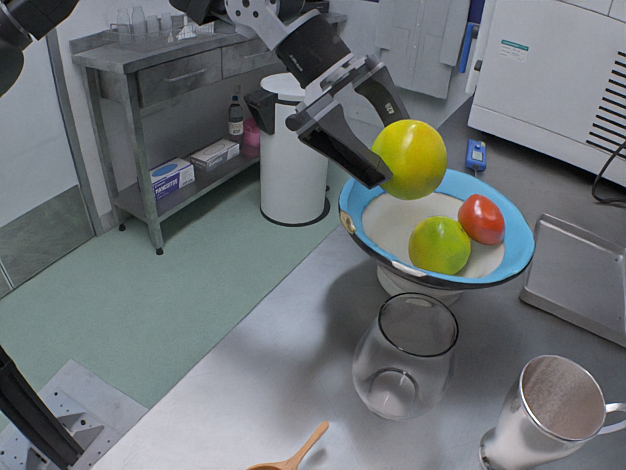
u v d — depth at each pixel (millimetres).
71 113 1512
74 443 634
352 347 420
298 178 1900
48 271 1684
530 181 751
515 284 512
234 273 1782
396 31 2139
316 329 436
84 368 823
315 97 323
